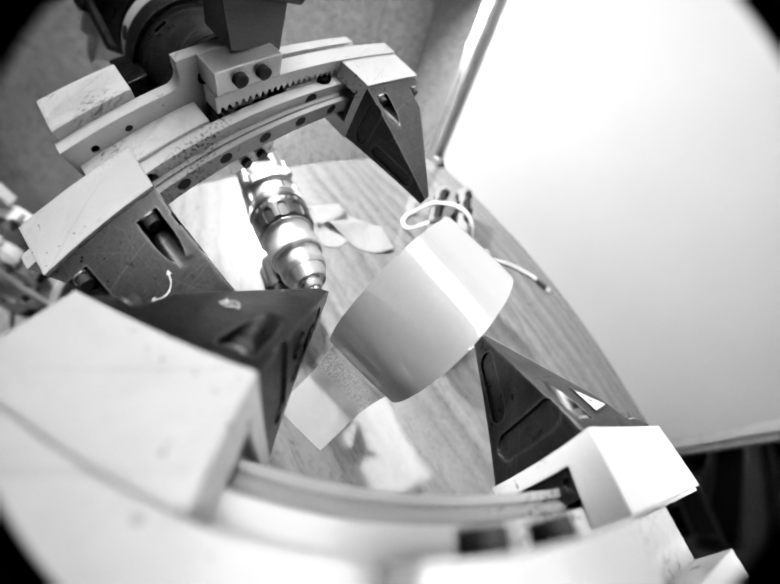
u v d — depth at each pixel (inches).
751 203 7.06
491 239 24.10
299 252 6.86
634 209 14.09
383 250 19.14
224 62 2.16
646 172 12.38
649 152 11.67
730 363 9.47
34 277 4.91
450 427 12.95
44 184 20.37
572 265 20.46
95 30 2.11
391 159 4.80
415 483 10.78
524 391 2.61
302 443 10.70
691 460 28.90
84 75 15.70
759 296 7.55
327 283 16.44
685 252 11.51
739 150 6.79
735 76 5.44
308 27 28.95
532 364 3.26
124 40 1.97
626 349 17.19
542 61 15.17
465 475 11.46
